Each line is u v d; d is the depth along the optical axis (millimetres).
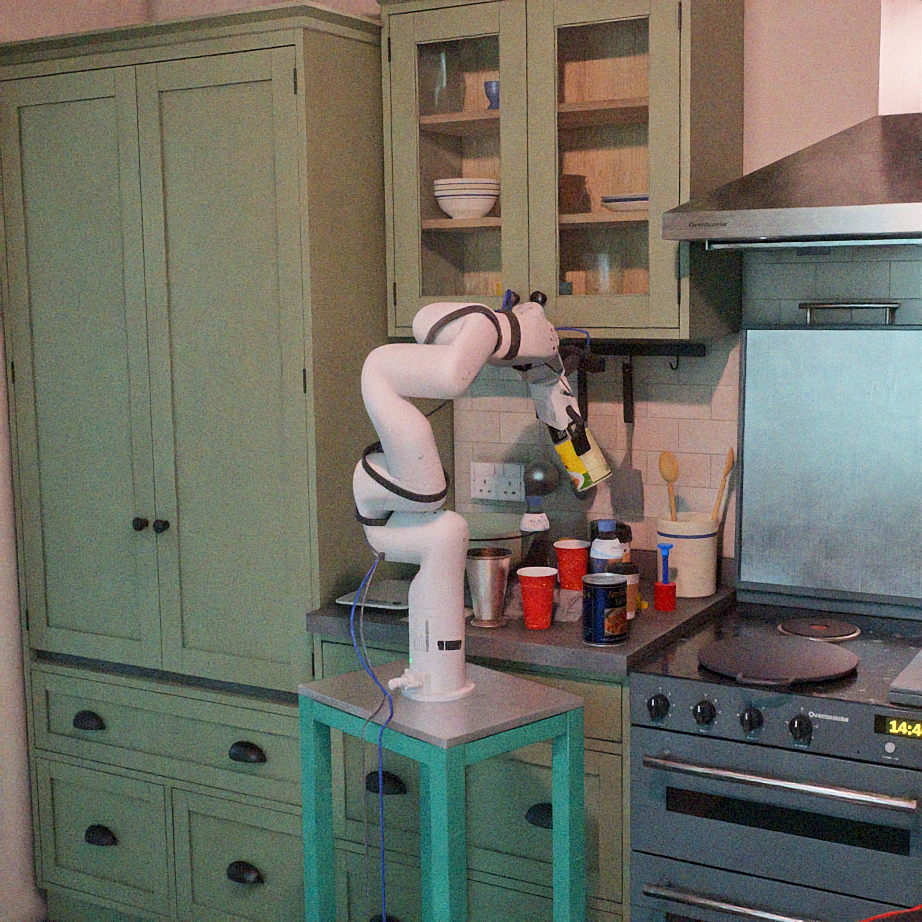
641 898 2475
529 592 2618
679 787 2411
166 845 3158
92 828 3262
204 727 3065
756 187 2430
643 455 3049
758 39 2821
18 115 3125
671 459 2806
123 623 3153
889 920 1698
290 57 2727
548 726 2241
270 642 2941
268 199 2805
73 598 3225
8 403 3268
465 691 2297
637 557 3072
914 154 2353
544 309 2791
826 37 2752
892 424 2727
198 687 3073
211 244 2893
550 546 3179
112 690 3185
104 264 3052
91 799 3275
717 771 2308
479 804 2673
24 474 3247
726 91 2755
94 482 3146
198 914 3132
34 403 3207
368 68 2908
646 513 3062
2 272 3203
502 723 2166
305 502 2839
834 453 2788
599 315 2732
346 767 2827
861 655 2505
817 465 2807
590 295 2741
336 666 2799
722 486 2881
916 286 2714
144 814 3192
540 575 2602
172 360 2985
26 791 3377
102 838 3231
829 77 2758
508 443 3217
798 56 2784
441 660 2282
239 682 2988
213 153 2862
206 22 2795
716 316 2770
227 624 2996
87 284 3084
